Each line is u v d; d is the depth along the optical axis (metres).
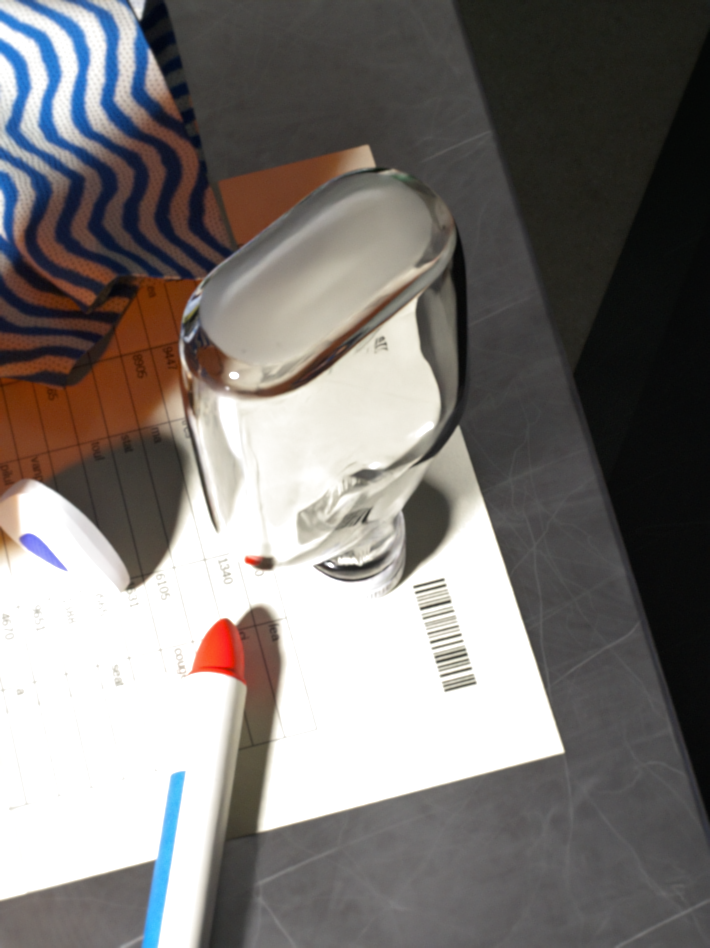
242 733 0.698
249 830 0.684
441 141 0.789
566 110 1.851
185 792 0.672
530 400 0.743
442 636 0.708
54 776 0.695
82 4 0.800
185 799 0.671
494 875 0.675
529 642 0.707
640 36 1.879
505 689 0.700
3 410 0.751
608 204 1.810
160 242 0.764
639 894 0.670
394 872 0.677
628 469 1.694
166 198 0.777
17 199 0.768
